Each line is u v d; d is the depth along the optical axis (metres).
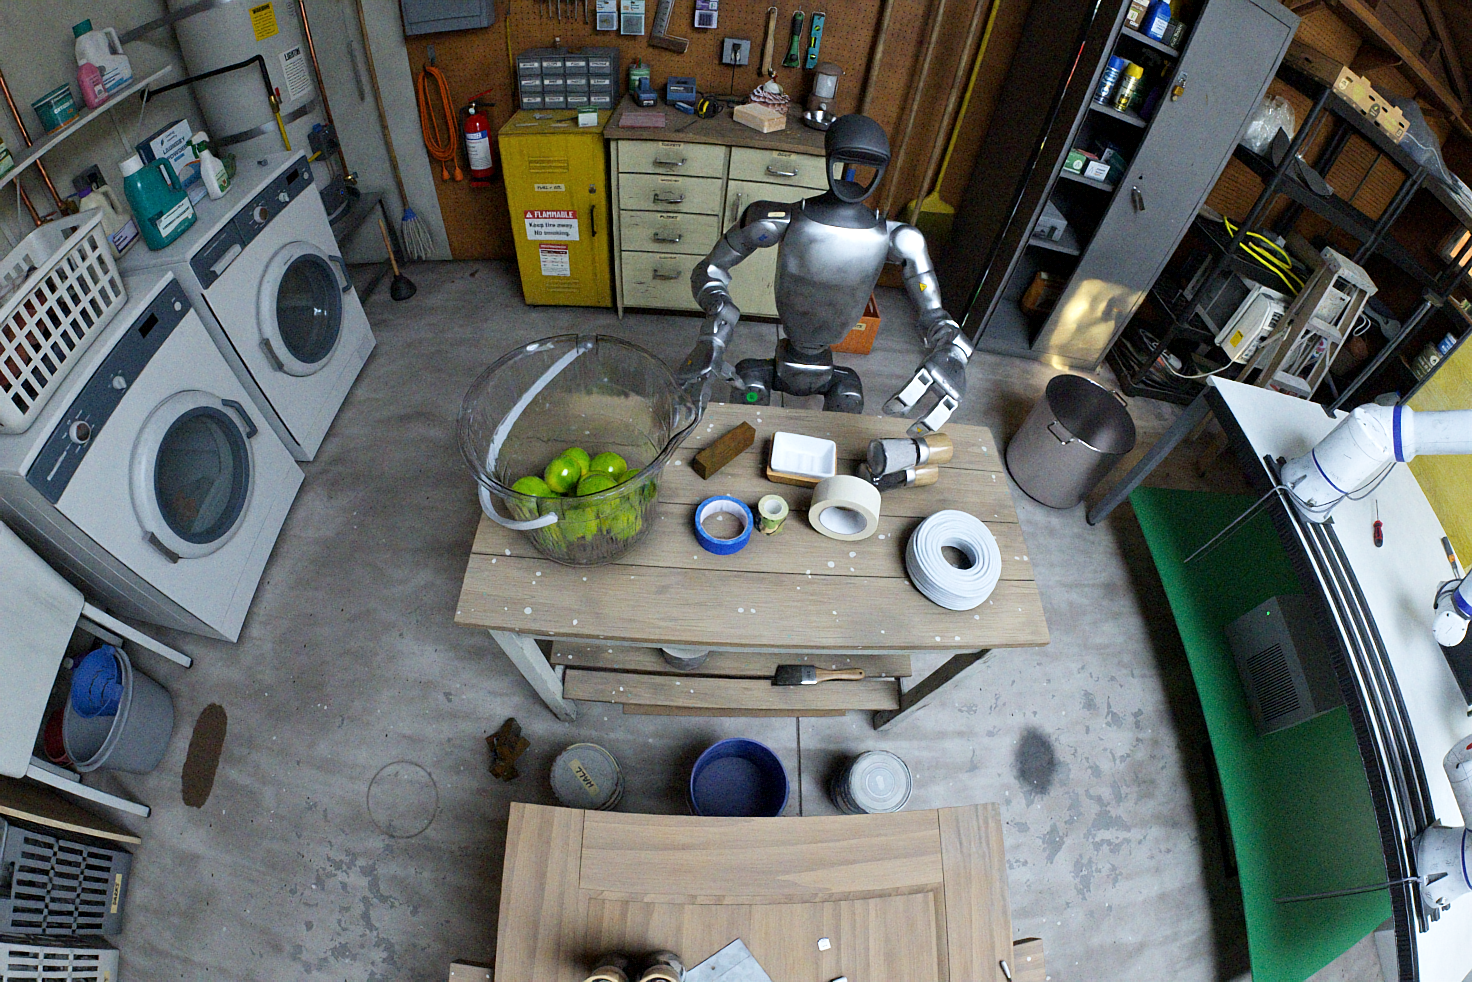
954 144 2.115
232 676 1.377
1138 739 1.571
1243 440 1.280
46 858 0.765
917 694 1.286
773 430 1.103
